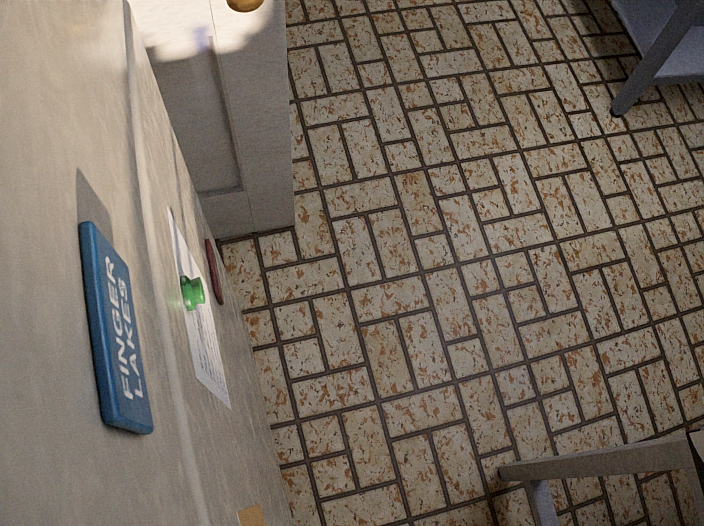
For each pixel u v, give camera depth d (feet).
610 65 6.415
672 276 5.537
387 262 5.404
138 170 1.309
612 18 6.697
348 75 6.095
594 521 4.692
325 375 5.020
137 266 1.018
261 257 5.348
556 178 5.825
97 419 0.610
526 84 6.212
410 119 5.950
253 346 5.067
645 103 6.263
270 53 3.215
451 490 4.743
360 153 5.777
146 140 1.414
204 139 3.868
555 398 5.058
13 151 0.523
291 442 4.808
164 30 2.851
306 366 5.036
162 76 3.190
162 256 1.315
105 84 1.024
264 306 5.194
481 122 5.995
